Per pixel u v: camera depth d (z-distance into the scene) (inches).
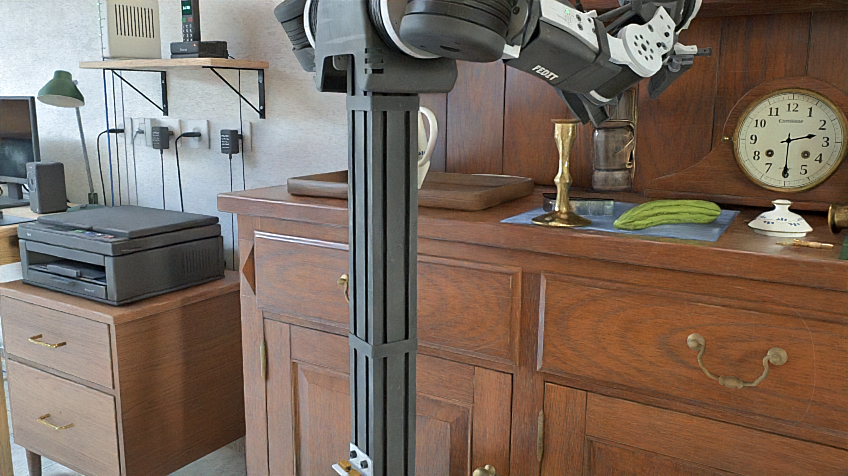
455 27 25.39
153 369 68.17
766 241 37.43
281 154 77.84
